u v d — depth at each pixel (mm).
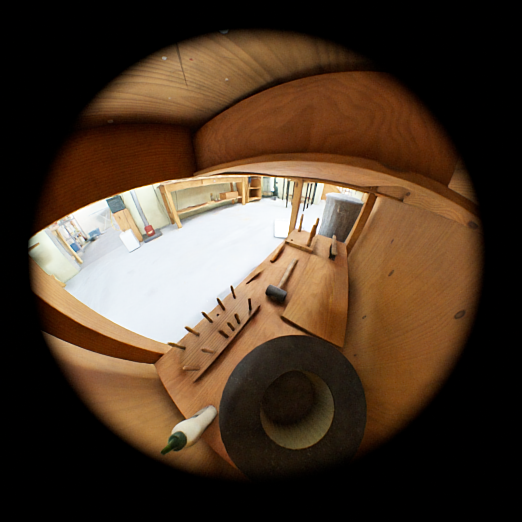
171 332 465
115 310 480
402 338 144
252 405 121
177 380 200
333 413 92
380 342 211
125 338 155
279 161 107
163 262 955
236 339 331
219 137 138
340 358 175
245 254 1055
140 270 846
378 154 54
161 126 107
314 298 437
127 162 99
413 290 172
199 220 1964
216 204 2757
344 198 766
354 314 457
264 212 2253
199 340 302
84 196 63
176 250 1130
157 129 105
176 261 970
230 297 451
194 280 787
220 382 218
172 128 123
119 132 62
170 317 535
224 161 163
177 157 165
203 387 200
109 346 109
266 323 379
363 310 397
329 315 367
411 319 144
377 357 187
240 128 113
